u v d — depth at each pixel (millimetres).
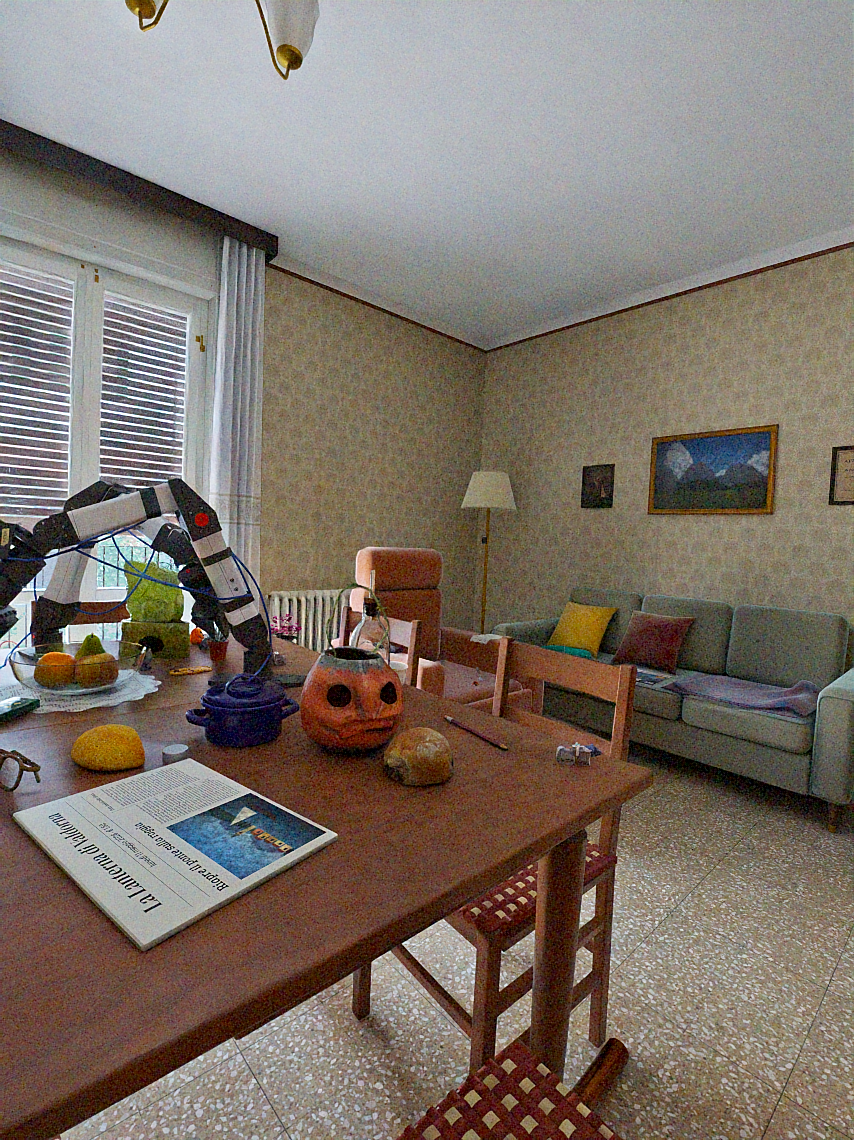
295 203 2721
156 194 2594
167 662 1313
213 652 1353
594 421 3750
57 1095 293
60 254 2547
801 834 2068
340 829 598
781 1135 957
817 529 2770
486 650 2676
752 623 2758
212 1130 935
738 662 2770
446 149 2291
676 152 2230
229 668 1286
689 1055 1123
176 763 731
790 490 2863
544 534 4067
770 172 2308
